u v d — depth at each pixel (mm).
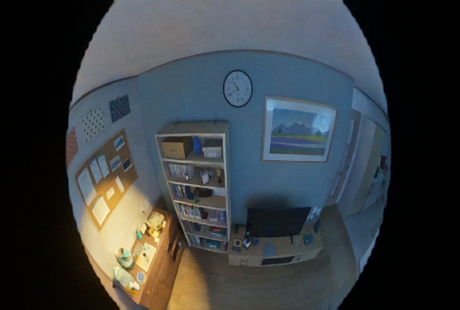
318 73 945
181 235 1975
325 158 1268
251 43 800
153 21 288
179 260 1647
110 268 576
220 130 1102
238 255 1475
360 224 1479
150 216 1516
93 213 566
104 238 651
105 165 821
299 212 1324
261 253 1464
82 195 440
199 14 350
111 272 562
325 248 1560
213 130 1110
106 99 779
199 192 1601
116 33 202
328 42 390
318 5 170
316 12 213
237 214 1838
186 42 660
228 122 1276
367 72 328
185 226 1757
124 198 1094
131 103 1190
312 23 299
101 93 690
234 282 1484
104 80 604
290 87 1071
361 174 1450
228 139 1282
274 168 1441
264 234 1559
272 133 1272
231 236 1718
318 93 1024
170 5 239
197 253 1875
